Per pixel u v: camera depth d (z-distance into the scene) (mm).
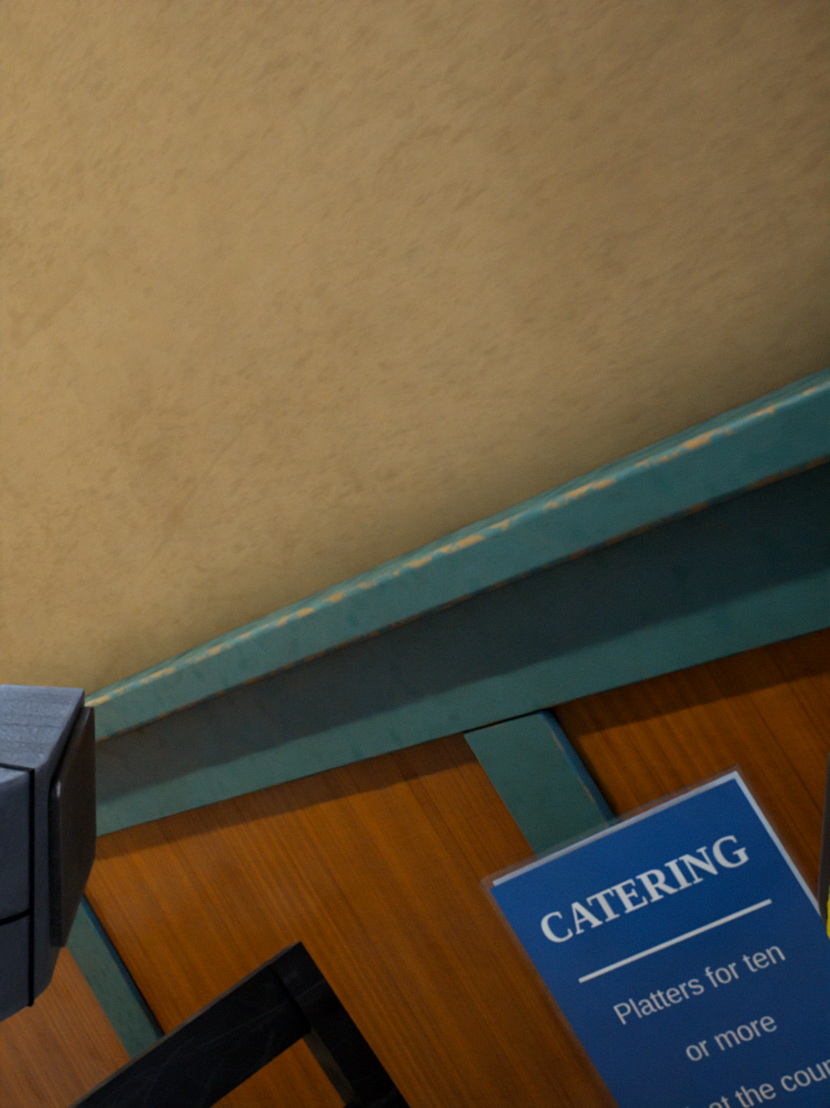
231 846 1310
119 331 1175
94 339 1200
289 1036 1039
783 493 800
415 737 1075
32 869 163
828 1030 658
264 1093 1426
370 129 930
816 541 797
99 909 1519
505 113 858
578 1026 693
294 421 1074
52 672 1437
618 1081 690
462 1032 1180
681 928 672
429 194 917
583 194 843
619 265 844
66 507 1317
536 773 1006
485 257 905
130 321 1161
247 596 1186
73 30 1084
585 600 920
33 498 1348
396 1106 1030
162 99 1047
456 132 886
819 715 848
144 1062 1015
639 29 784
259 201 1018
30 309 1245
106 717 1311
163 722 1293
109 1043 1613
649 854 673
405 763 1109
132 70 1057
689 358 835
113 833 1444
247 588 1182
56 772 167
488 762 1034
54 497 1324
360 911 1214
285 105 970
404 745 1086
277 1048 1035
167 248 1100
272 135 988
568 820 1001
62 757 170
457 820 1092
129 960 1515
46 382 1268
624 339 859
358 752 1125
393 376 992
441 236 922
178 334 1127
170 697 1231
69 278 1194
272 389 1078
